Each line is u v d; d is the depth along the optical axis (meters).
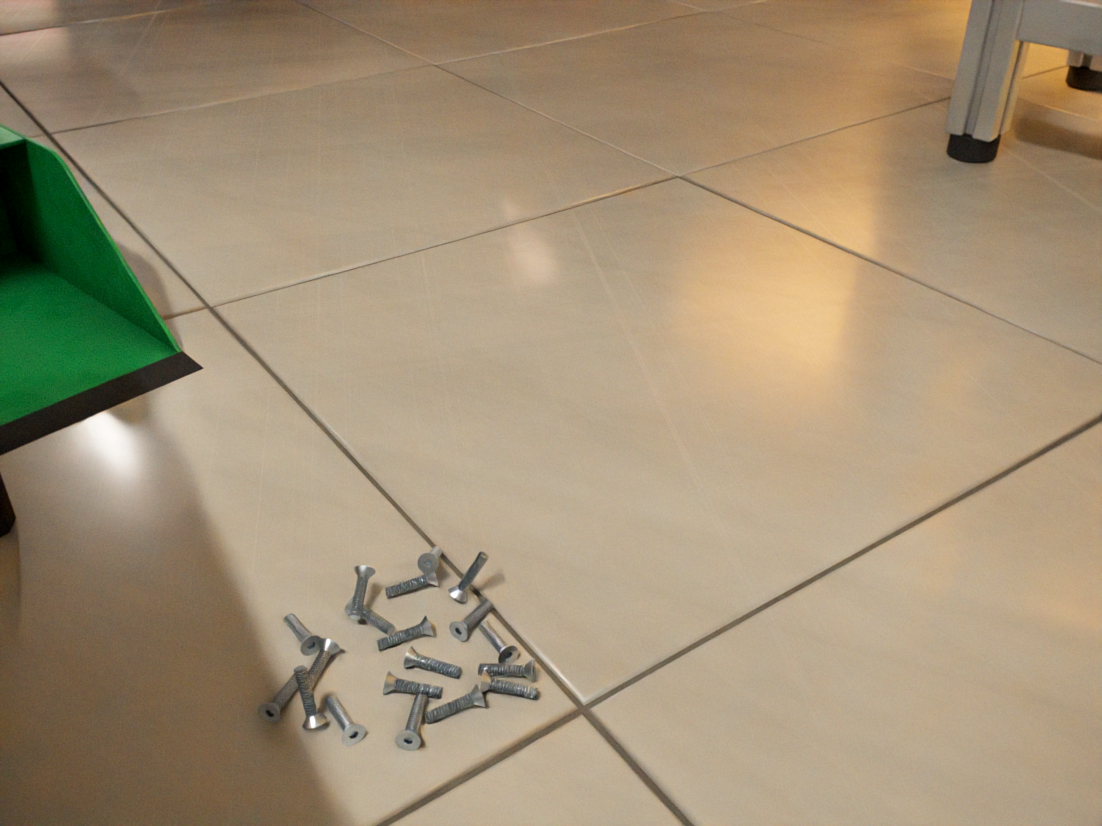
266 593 0.459
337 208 0.818
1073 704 0.407
